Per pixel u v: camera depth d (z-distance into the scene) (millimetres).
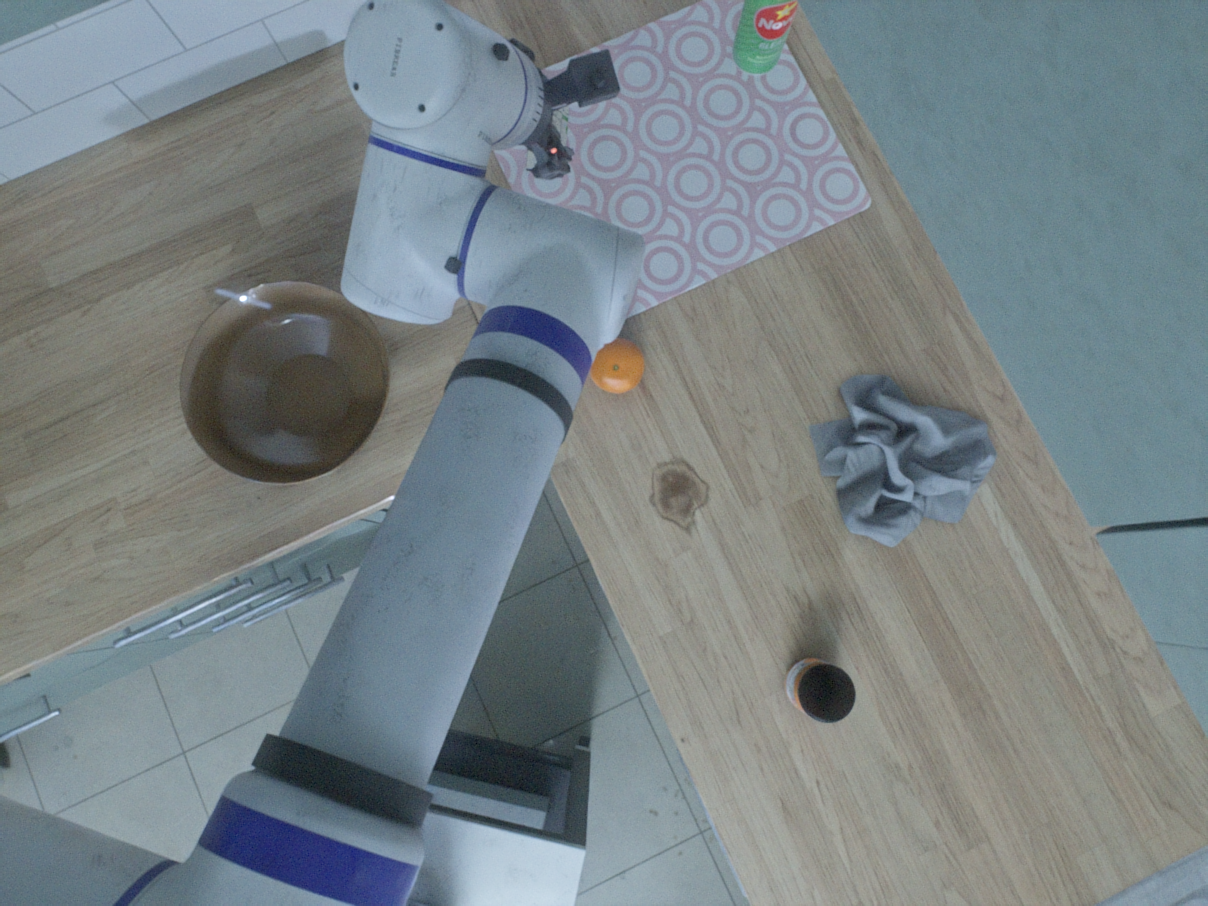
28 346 1060
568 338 631
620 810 1844
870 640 1010
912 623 1013
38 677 1305
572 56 1123
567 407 625
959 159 453
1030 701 1000
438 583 528
